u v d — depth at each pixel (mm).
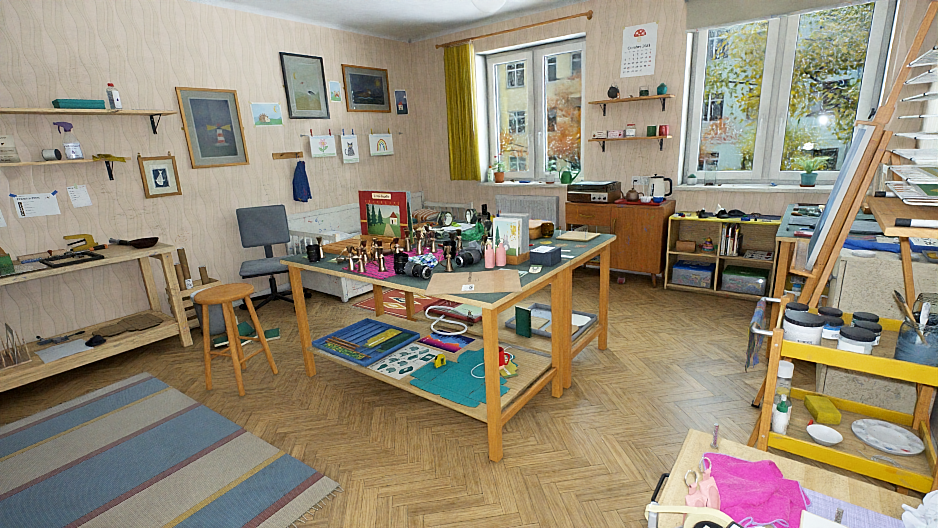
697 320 3299
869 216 2894
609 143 4324
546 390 2494
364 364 2444
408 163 5691
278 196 4354
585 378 2595
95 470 2033
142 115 3406
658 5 3795
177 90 3551
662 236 3843
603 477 1841
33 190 2978
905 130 3092
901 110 3079
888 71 3071
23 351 2860
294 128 4402
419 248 2493
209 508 1780
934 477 1182
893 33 3035
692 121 4012
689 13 3661
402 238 2760
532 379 2234
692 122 4013
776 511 996
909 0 2933
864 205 3058
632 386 2488
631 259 4031
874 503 1032
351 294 4135
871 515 999
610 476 1844
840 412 1536
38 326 3079
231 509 1769
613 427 2150
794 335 1326
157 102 3473
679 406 2286
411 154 5714
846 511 1013
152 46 3404
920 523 951
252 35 3979
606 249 2740
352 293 4143
